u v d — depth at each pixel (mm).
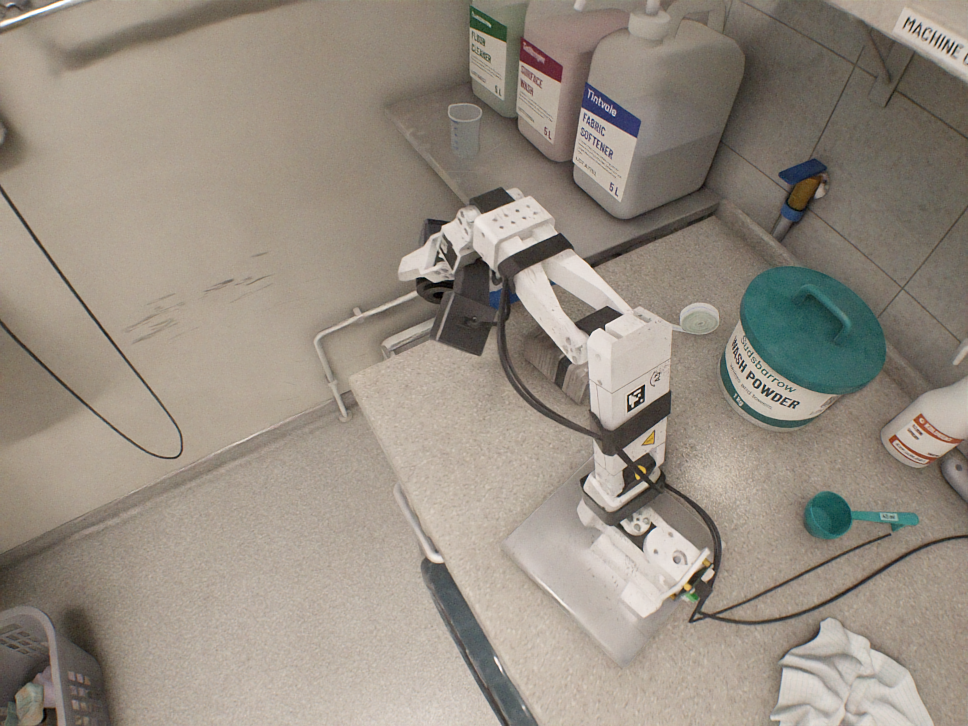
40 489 1189
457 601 755
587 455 573
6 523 1198
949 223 529
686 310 646
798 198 676
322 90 888
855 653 448
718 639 466
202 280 1043
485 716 1186
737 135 748
